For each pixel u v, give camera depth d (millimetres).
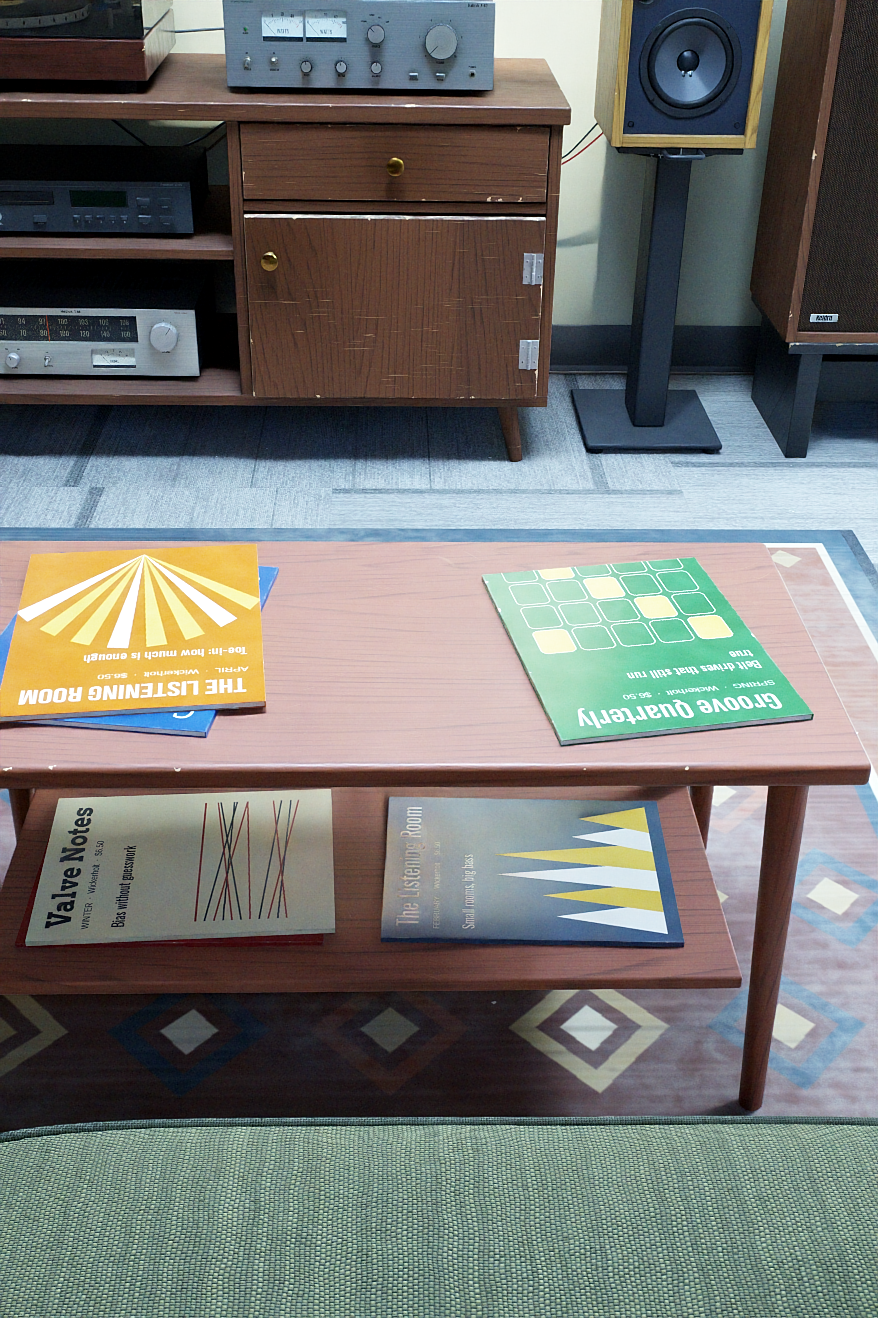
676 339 2979
